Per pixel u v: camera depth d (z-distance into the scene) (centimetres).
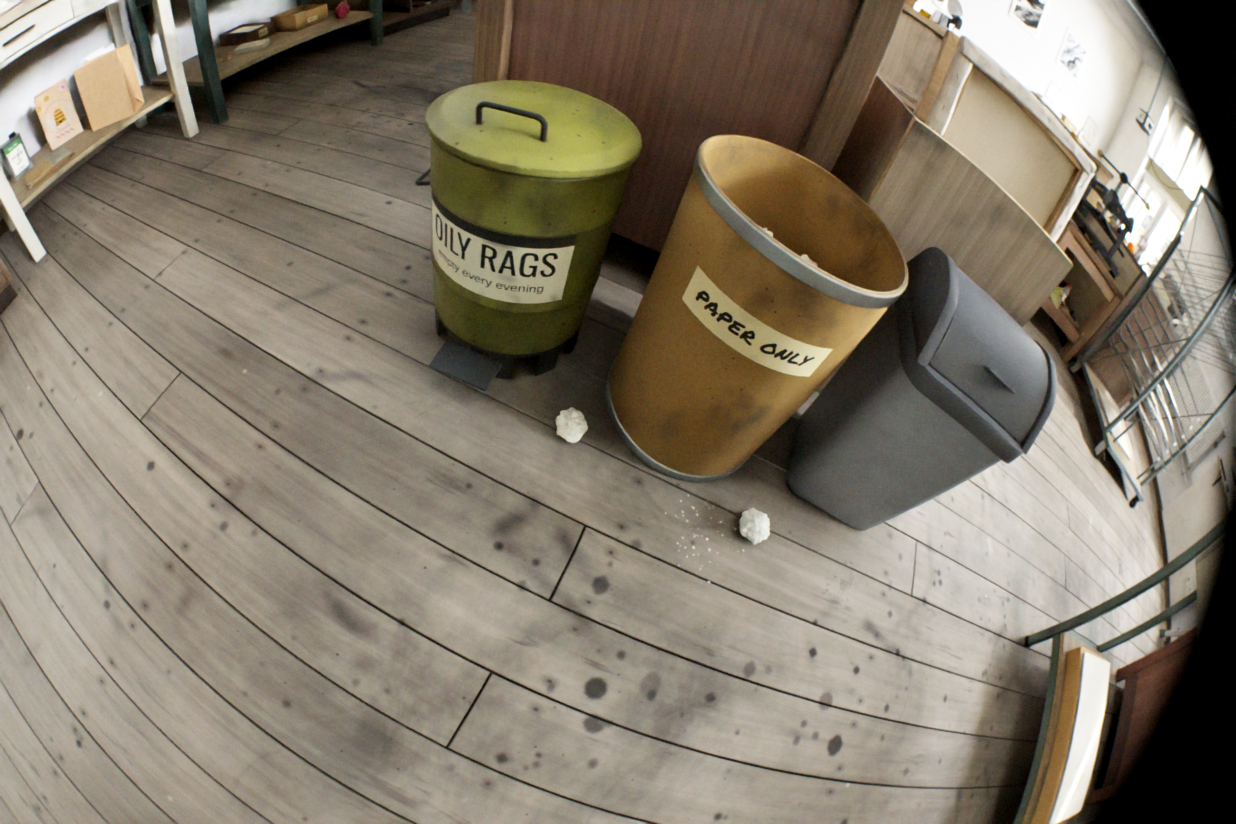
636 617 68.3
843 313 44.3
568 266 69.5
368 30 208.7
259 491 74.5
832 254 64.1
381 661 61.7
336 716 55.9
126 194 122.9
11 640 46.5
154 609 59.6
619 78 75.7
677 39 64.4
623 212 98.8
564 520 77.0
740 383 58.8
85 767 38.3
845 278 62.3
